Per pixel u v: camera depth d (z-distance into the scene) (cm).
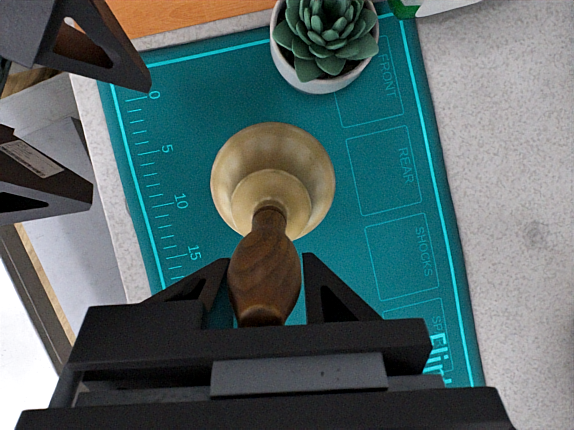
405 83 35.6
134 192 35.6
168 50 34.8
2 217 16.1
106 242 100.7
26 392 47.1
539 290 37.5
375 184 36.1
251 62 35.1
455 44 35.7
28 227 99.9
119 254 36.2
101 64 13.1
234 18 35.0
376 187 36.1
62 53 11.9
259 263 11.7
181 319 9.7
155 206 35.7
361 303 12.6
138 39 34.9
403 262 36.7
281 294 11.0
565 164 36.8
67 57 11.9
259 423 7.8
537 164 36.7
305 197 20.1
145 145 35.3
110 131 35.1
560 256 37.4
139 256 36.2
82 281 101.2
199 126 35.3
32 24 10.2
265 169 20.0
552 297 37.6
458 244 36.7
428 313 37.1
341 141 35.8
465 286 37.0
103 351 9.2
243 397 8.6
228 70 35.0
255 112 35.4
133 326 9.6
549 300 37.6
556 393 38.3
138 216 35.7
